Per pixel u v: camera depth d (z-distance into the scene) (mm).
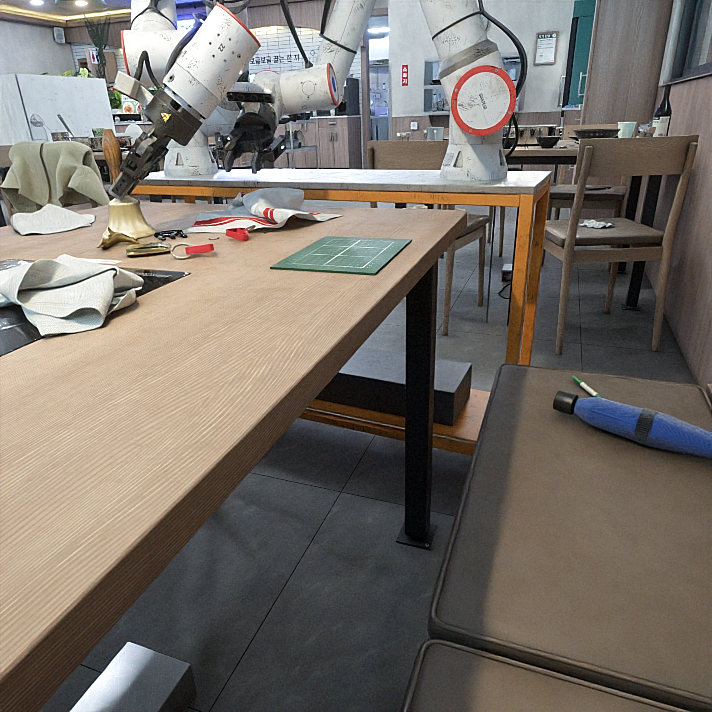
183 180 1374
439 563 1161
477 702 452
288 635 1011
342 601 1078
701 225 2047
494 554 598
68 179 2793
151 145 788
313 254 691
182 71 771
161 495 259
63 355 421
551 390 940
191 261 690
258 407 335
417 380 1053
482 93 965
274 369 385
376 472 1464
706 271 1907
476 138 1126
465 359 2114
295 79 1061
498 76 951
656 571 569
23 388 370
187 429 314
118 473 276
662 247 2013
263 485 1428
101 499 257
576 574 568
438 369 1467
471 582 565
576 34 6020
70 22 10170
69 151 2753
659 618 515
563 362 2060
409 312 1001
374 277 594
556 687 464
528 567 578
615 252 2016
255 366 390
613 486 704
